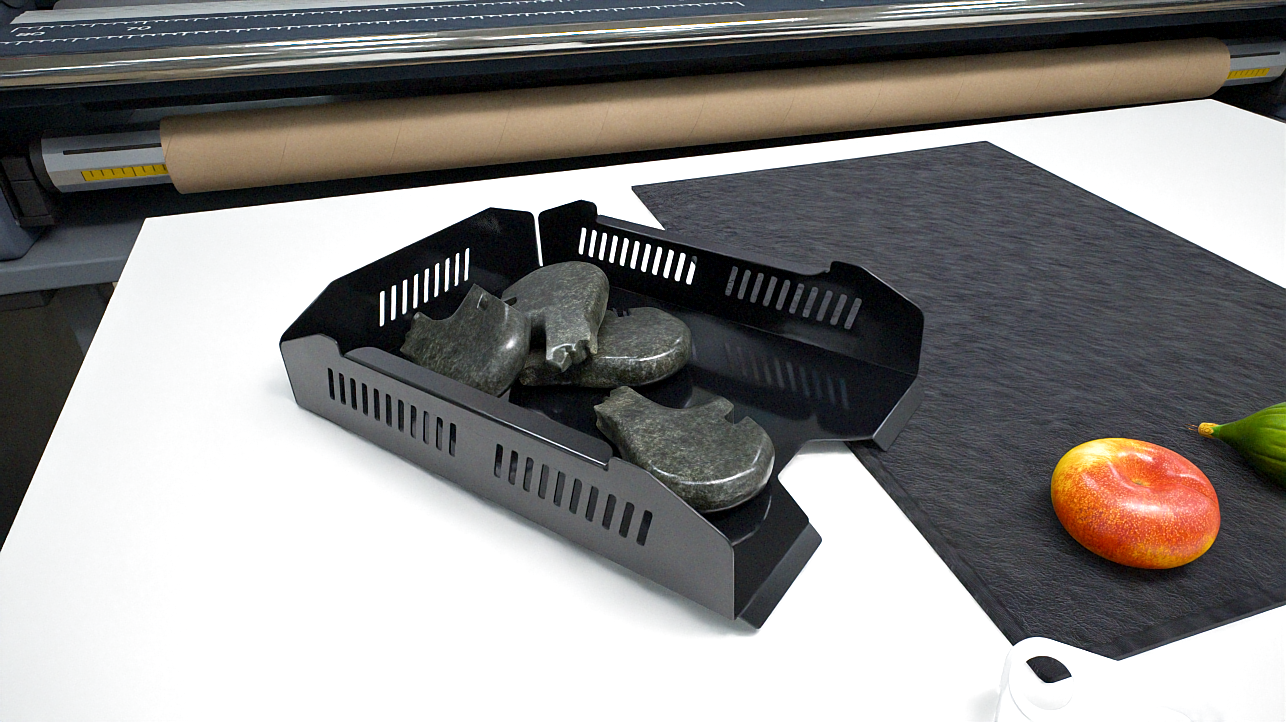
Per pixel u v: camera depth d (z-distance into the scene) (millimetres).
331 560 429
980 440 503
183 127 905
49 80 784
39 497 468
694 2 997
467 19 918
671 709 358
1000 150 927
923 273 683
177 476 483
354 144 943
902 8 975
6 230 885
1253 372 563
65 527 449
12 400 1286
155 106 1058
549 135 996
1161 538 393
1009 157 908
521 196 829
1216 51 1204
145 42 830
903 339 537
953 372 564
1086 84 1160
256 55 819
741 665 376
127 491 472
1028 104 1156
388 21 908
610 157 1177
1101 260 702
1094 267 692
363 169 966
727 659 379
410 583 416
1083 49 1169
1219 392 544
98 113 1190
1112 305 639
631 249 636
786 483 478
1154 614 395
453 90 1455
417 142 960
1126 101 1207
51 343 1440
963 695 364
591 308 539
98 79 794
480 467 445
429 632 392
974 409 529
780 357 568
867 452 494
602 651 383
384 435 490
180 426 522
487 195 831
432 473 485
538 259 699
